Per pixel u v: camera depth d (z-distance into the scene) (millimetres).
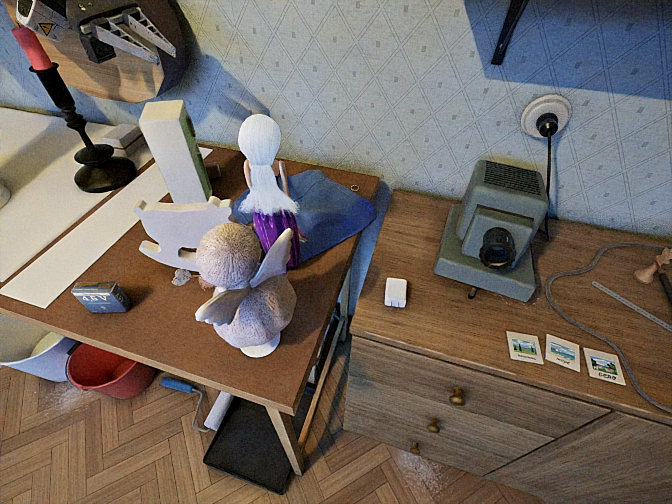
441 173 797
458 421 716
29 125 964
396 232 736
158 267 610
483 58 607
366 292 625
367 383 719
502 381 544
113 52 613
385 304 606
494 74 620
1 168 817
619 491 722
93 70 737
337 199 741
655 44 526
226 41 728
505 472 860
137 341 511
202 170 703
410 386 663
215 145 948
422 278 649
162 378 1270
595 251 703
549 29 551
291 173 815
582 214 763
